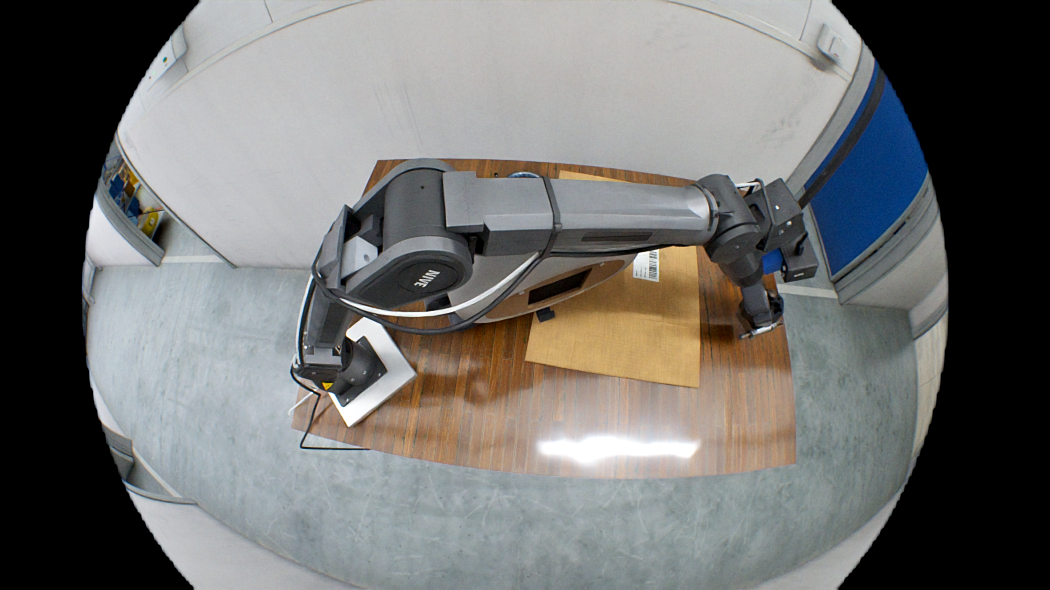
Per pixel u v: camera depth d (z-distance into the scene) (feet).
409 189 0.689
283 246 4.648
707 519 3.609
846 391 4.129
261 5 1.301
